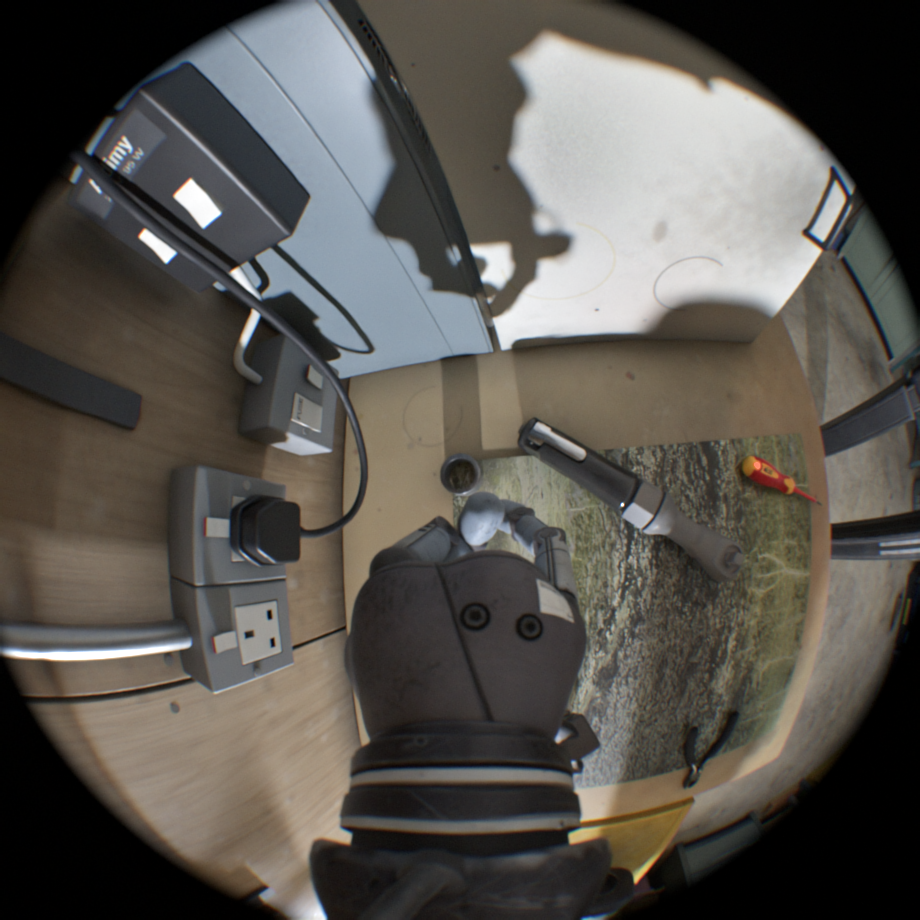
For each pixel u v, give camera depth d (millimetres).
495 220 165
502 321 279
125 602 109
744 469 227
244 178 83
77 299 72
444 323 283
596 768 211
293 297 225
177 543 150
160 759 73
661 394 280
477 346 324
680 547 247
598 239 171
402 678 69
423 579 92
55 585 60
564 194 138
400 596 87
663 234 151
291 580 274
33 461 56
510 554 98
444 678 67
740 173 72
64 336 70
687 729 191
